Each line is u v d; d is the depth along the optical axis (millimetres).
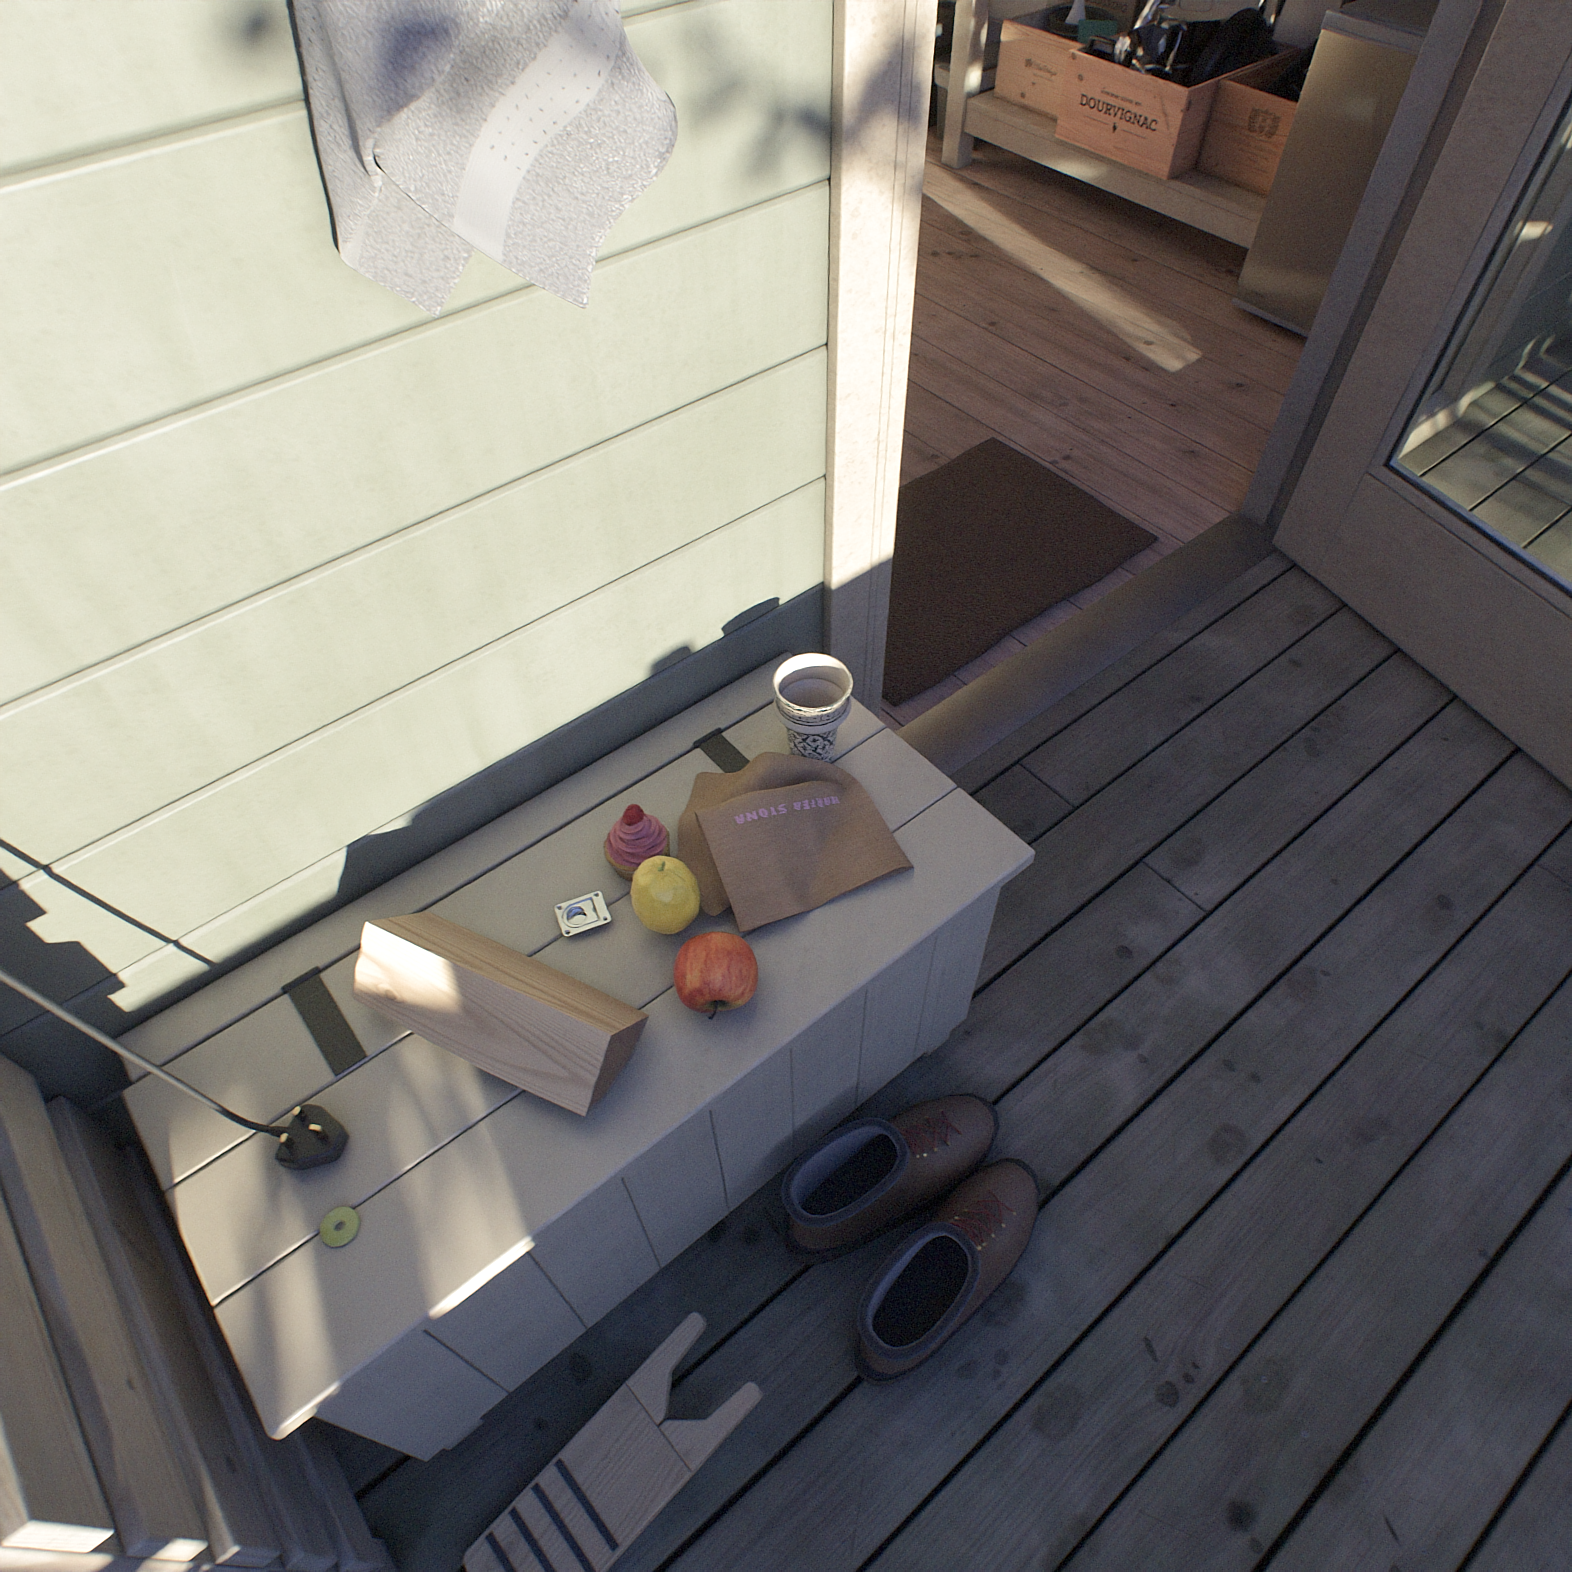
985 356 2472
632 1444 1060
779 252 866
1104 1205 1256
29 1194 747
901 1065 1281
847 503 1099
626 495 920
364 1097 882
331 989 946
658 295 817
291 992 942
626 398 857
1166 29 2699
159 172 568
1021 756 1701
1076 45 2736
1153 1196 1262
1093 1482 1082
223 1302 784
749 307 881
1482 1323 1171
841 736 1129
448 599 866
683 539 999
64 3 504
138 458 649
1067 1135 1309
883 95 816
